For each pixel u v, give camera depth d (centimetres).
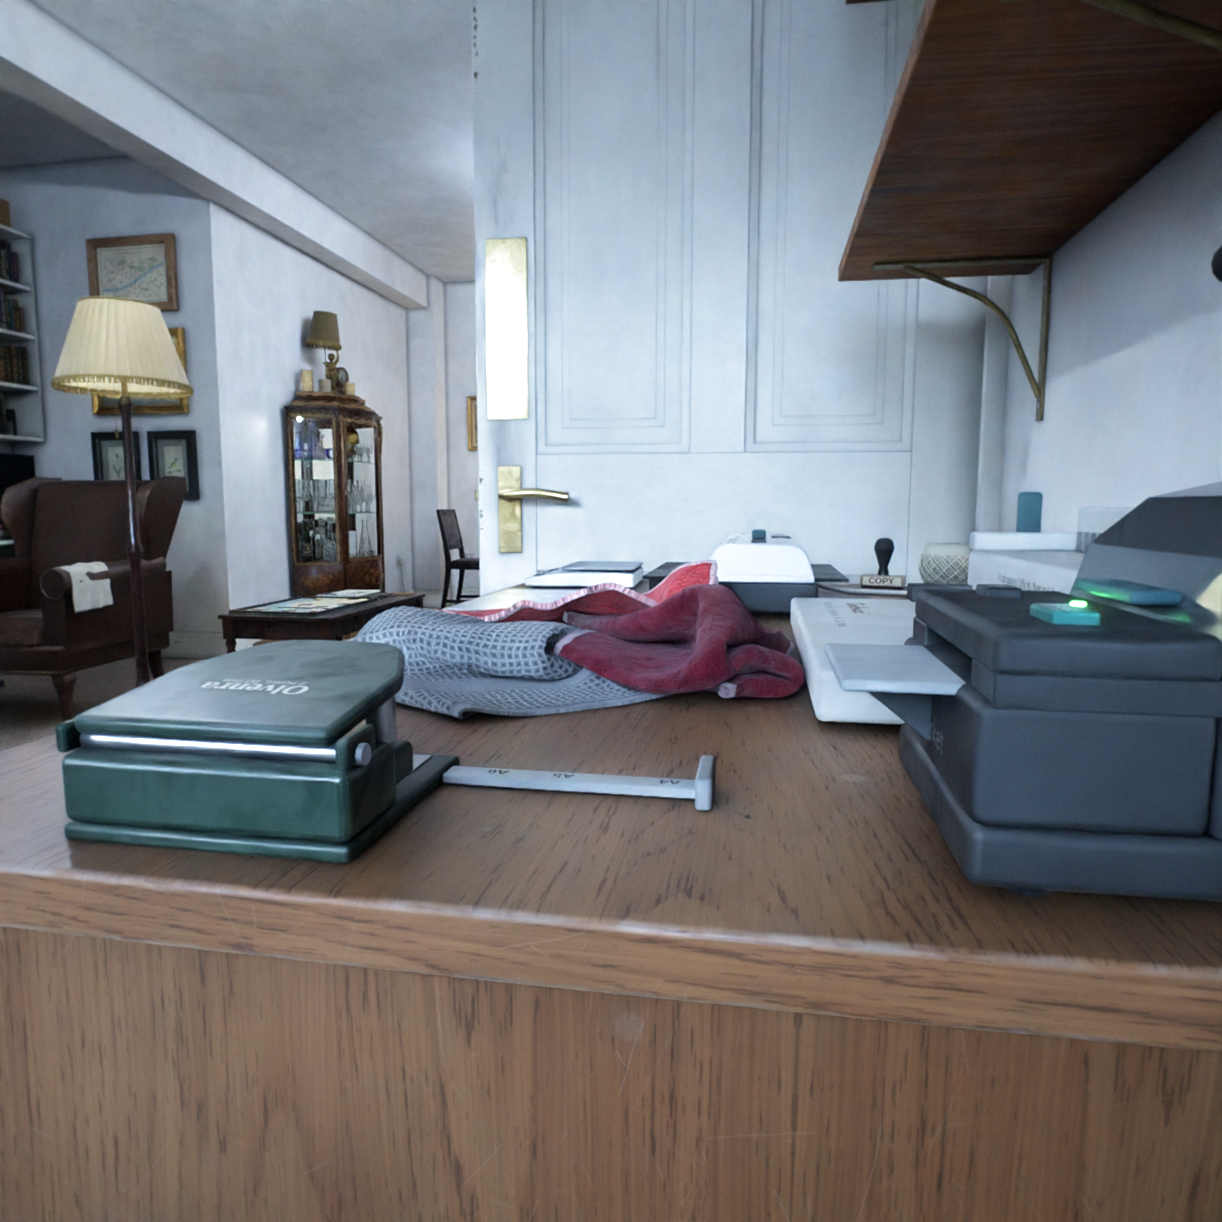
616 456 141.9
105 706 28.0
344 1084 26.0
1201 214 67.0
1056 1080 22.1
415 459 745.6
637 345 139.7
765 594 84.0
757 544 83.7
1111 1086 21.9
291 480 548.3
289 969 25.8
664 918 22.7
